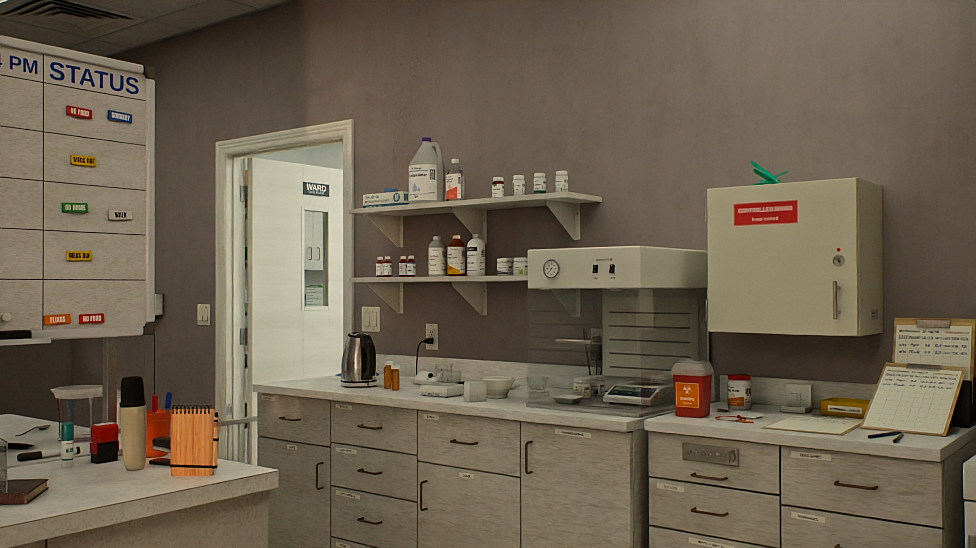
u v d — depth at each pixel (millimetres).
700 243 3164
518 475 2891
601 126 3417
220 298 4873
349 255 4243
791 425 2519
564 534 2780
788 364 2969
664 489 2648
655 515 2666
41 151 2000
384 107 4131
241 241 4942
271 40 4638
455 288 3621
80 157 2064
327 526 3448
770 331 2732
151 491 1742
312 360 5265
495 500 2947
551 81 3560
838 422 2573
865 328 2634
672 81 3235
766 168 3019
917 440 2297
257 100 4706
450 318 3876
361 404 3338
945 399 2458
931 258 2705
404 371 4017
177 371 5138
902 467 2246
